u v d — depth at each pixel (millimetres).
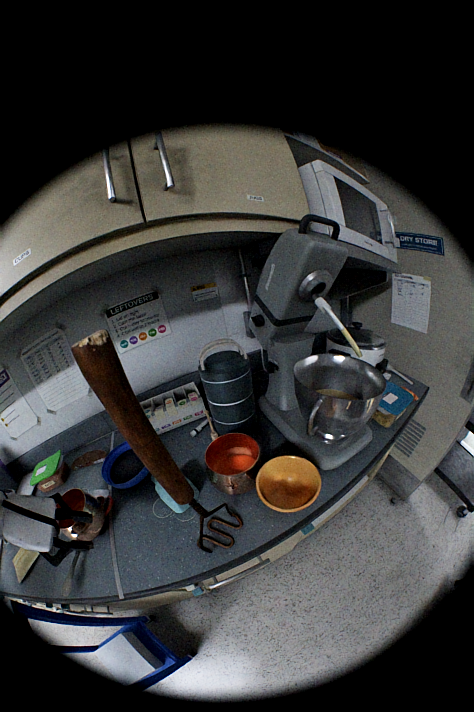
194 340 672
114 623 371
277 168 161
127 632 404
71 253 171
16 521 136
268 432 531
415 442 734
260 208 229
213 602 722
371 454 383
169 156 103
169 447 559
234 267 572
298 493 349
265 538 304
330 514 923
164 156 87
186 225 227
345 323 935
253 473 360
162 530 349
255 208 227
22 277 132
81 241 158
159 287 518
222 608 684
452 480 621
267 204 225
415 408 445
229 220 244
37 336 396
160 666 257
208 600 735
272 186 196
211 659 395
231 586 796
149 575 264
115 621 387
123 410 114
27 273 134
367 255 303
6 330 267
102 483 478
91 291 424
